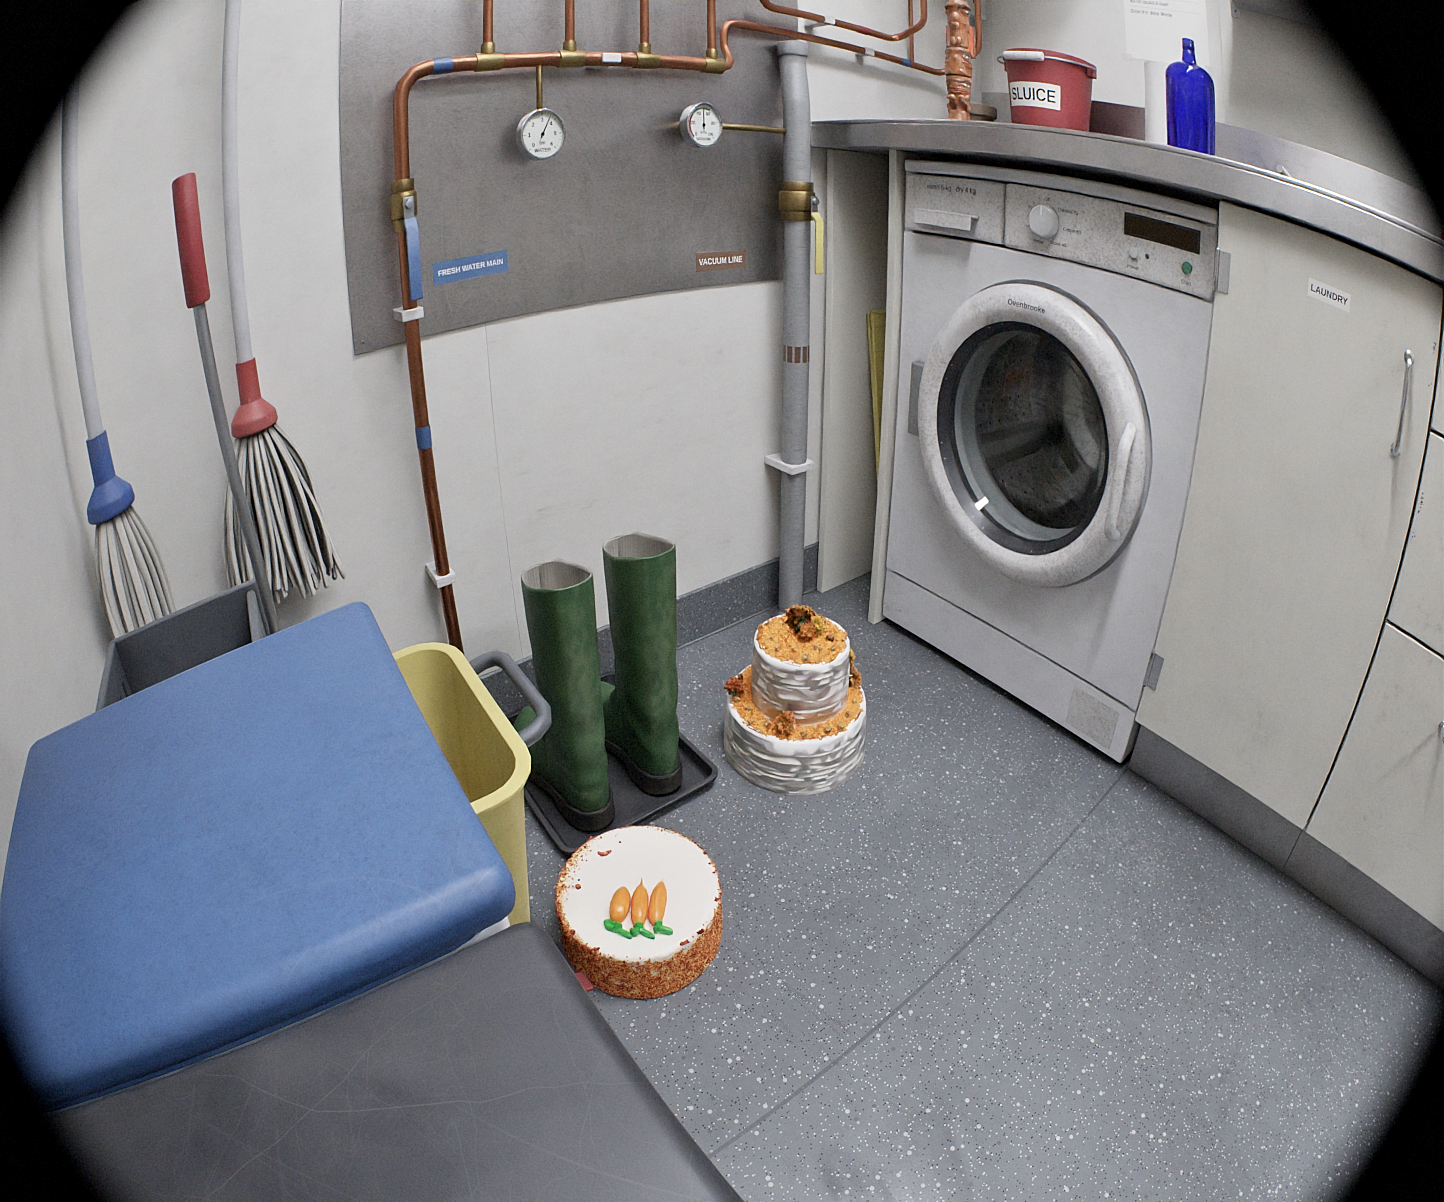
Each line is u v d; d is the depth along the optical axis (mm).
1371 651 671
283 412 874
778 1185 644
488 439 1096
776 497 1519
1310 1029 656
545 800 1134
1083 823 1055
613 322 1154
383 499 1021
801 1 1095
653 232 1127
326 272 840
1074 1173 604
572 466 1207
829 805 1126
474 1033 201
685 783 1168
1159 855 979
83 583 587
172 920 217
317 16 661
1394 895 699
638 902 864
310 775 295
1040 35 1254
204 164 657
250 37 614
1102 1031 752
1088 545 1040
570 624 919
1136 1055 712
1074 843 1023
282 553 853
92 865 229
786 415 1377
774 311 1343
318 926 228
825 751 1121
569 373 1141
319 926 228
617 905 859
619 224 1086
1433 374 499
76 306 493
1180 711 976
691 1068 768
